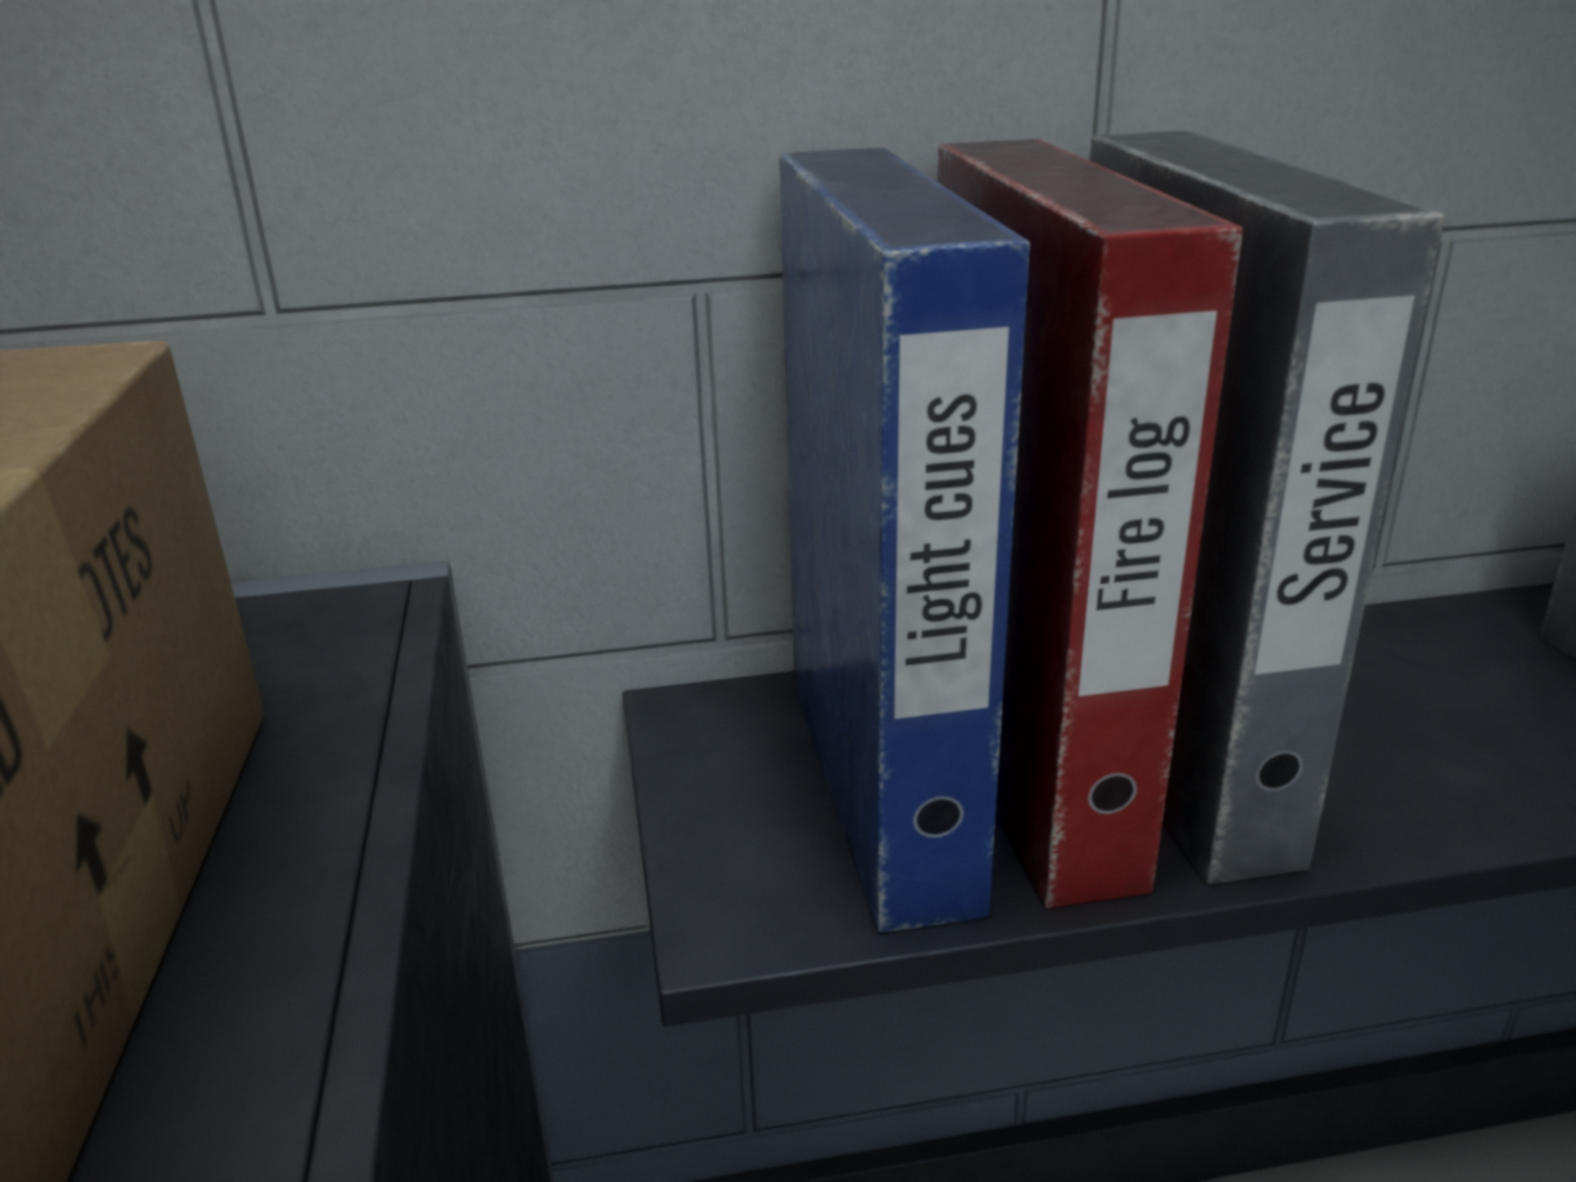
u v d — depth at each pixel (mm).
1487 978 989
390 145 582
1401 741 667
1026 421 520
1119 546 483
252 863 448
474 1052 551
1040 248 484
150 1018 386
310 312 609
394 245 602
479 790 680
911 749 509
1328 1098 990
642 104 593
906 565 470
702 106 598
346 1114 353
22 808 320
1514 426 759
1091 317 444
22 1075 312
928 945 545
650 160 605
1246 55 632
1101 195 485
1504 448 765
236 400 622
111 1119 353
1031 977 900
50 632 345
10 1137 305
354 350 621
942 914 552
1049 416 494
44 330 592
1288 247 454
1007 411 449
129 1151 344
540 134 591
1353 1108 1001
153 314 597
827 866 592
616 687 733
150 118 560
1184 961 920
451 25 564
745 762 666
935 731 507
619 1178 920
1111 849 552
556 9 569
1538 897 956
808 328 561
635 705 717
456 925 539
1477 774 640
